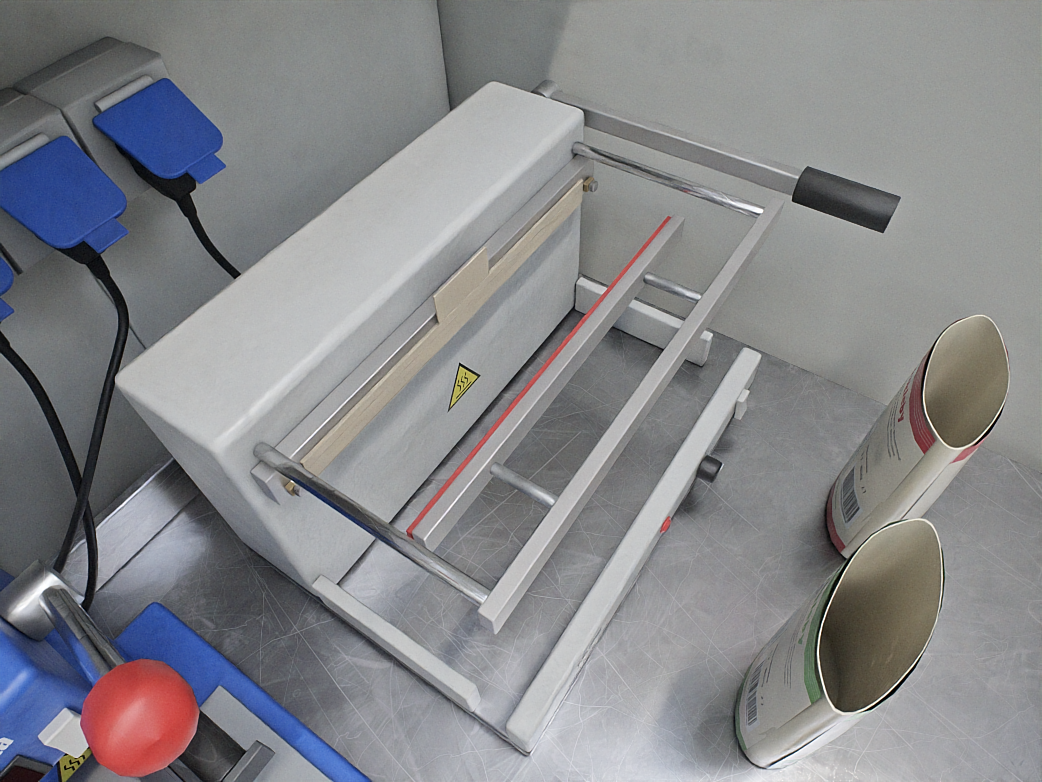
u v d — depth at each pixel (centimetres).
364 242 47.7
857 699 45.4
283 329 43.0
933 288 63.6
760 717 44.2
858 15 51.8
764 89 59.9
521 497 61.2
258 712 49.1
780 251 70.5
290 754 46.8
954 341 52.0
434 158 53.4
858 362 74.5
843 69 55.1
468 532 59.3
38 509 59.0
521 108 57.3
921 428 45.0
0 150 39.4
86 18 45.7
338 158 71.0
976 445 43.8
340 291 44.8
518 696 51.1
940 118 53.4
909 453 46.5
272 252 47.4
